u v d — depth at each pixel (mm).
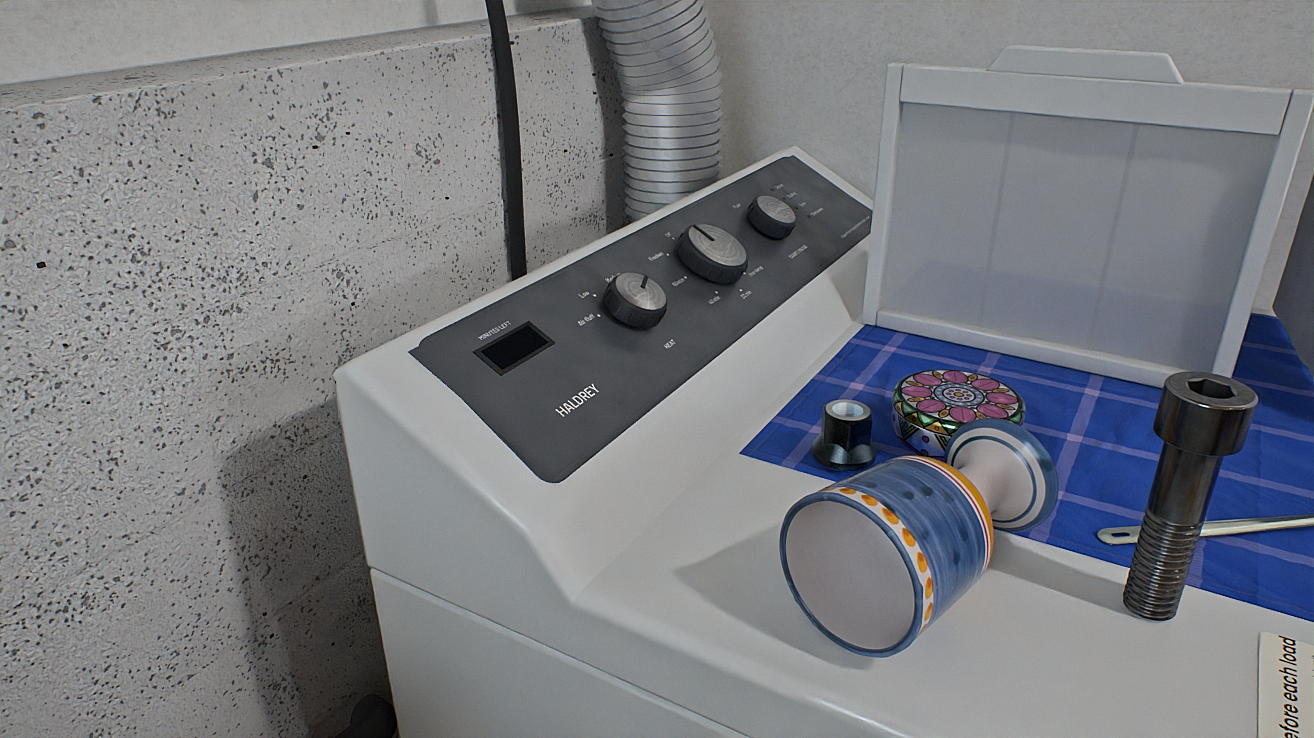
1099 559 550
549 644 553
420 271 791
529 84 863
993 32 937
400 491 572
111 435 586
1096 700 452
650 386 652
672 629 500
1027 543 564
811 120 1072
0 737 568
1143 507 596
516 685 591
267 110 632
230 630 701
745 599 520
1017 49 706
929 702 451
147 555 627
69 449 565
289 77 641
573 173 952
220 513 670
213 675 696
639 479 597
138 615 631
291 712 774
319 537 758
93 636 606
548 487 549
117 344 576
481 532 545
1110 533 567
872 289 847
